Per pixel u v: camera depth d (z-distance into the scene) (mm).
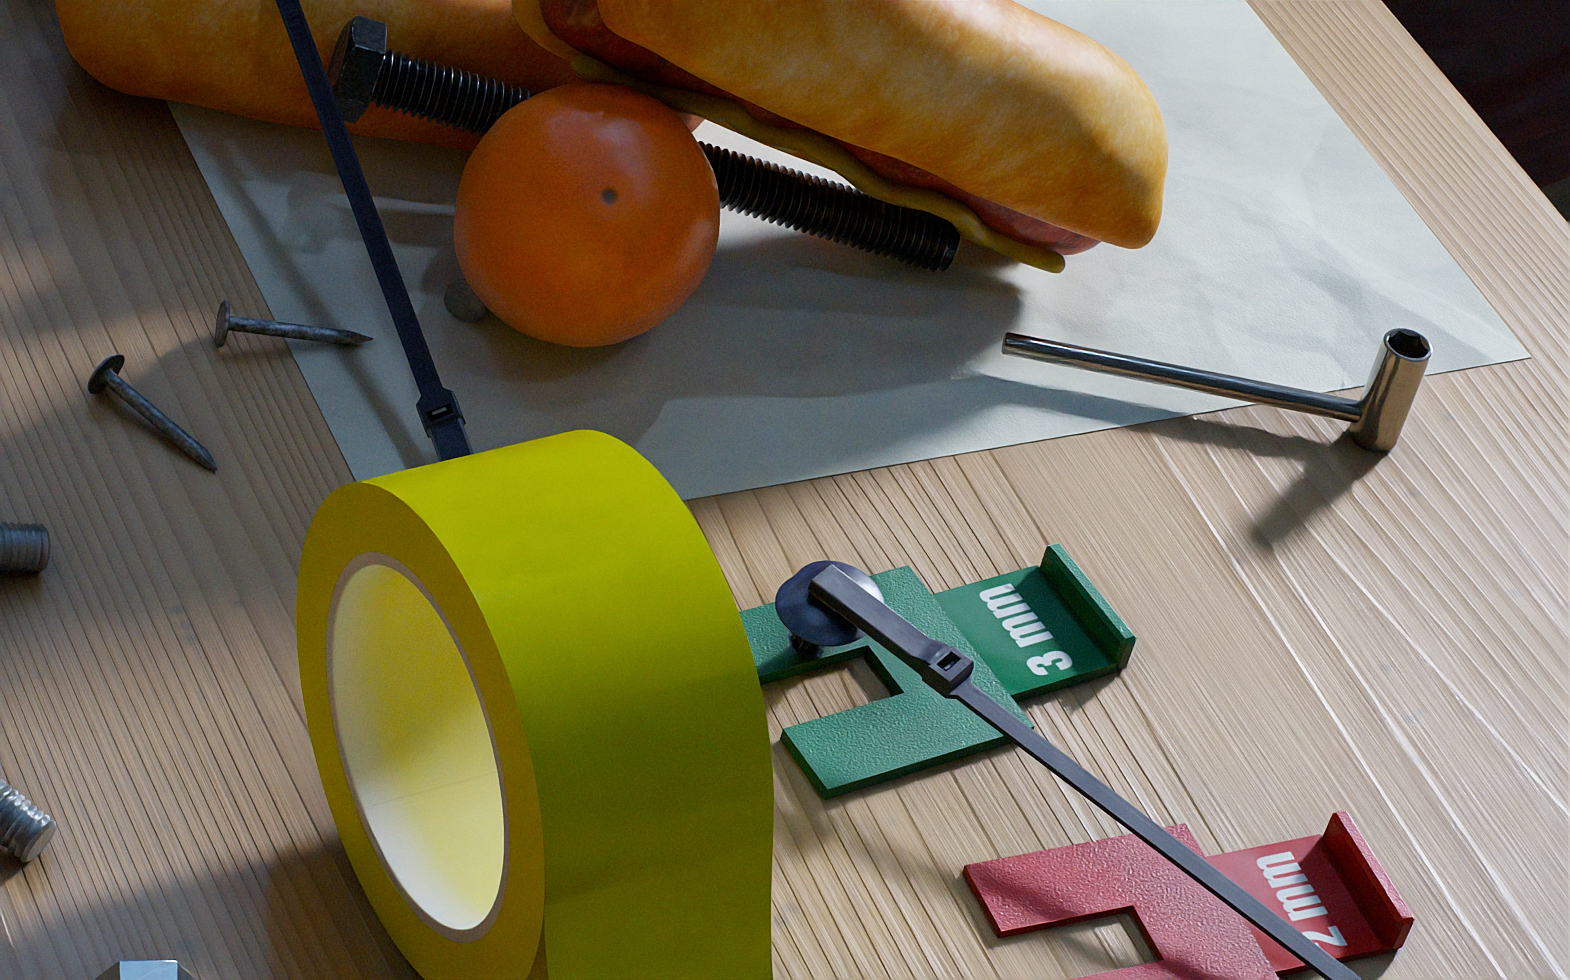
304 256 843
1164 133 860
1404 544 843
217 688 746
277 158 866
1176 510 837
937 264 873
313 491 791
